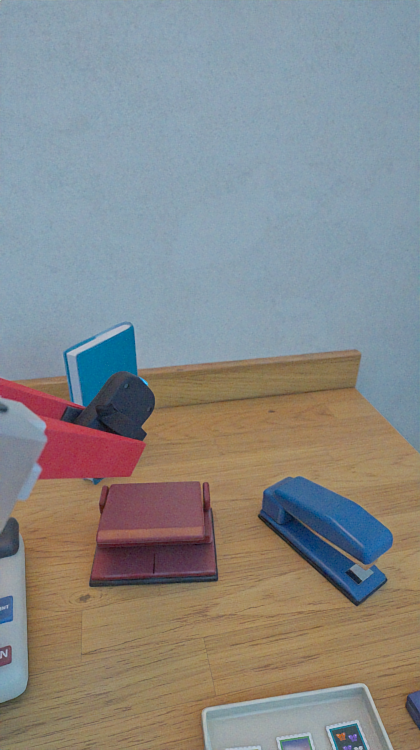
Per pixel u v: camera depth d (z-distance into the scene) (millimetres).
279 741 312
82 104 500
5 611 359
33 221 544
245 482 543
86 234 563
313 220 616
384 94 561
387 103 567
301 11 503
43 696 340
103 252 577
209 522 449
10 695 327
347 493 529
